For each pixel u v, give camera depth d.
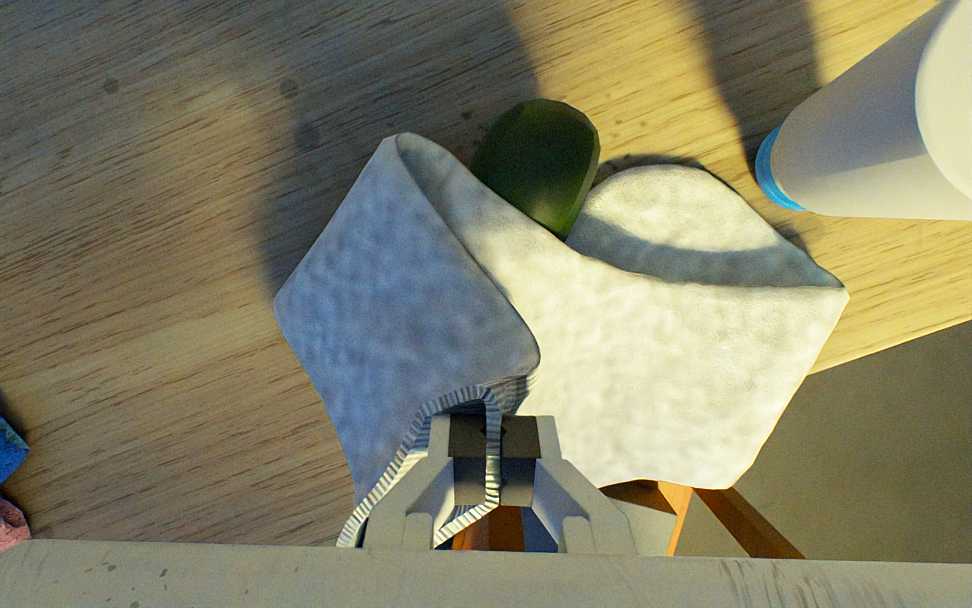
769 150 0.211
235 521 0.256
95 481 0.259
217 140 0.240
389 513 0.111
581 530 0.107
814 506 1.135
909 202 0.140
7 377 0.257
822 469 1.127
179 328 0.249
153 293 0.248
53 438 0.258
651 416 0.224
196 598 0.088
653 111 0.227
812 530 1.140
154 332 0.250
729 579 0.090
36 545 0.098
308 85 0.235
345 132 0.236
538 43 0.227
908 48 0.125
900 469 1.116
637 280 0.204
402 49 0.231
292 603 0.087
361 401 0.202
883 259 0.226
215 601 0.088
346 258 0.201
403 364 0.189
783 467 1.132
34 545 0.098
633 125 0.228
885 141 0.132
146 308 0.249
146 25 0.237
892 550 1.133
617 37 0.225
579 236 0.225
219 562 0.094
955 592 0.087
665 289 0.208
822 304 0.205
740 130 0.225
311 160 0.238
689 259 0.224
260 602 0.087
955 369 1.091
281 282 0.244
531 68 0.228
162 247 0.246
